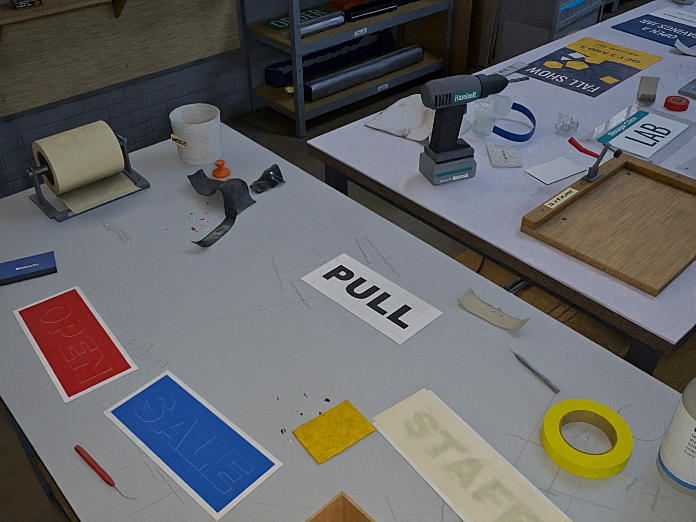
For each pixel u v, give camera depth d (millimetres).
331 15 3585
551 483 950
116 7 3123
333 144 1748
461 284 1296
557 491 940
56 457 991
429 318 1219
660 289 1260
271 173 1595
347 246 1396
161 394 1082
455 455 985
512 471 962
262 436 1018
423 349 1160
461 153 1559
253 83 3914
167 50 3429
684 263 1313
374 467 973
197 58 3563
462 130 1795
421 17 4344
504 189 1567
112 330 1203
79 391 1089
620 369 1119
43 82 3093
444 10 4181
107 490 947
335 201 1532
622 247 1356
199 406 1062
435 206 1513
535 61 2180
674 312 1229
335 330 1199
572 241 1373
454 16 4142
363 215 1487
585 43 2303
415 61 4147
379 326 1204
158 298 1271
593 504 923
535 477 958
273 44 3554
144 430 1026
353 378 1108
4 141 3134
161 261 1361
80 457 991
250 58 3822
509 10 3680
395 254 1373
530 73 2102
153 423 1036
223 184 1524
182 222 1471
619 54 2222
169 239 1421
